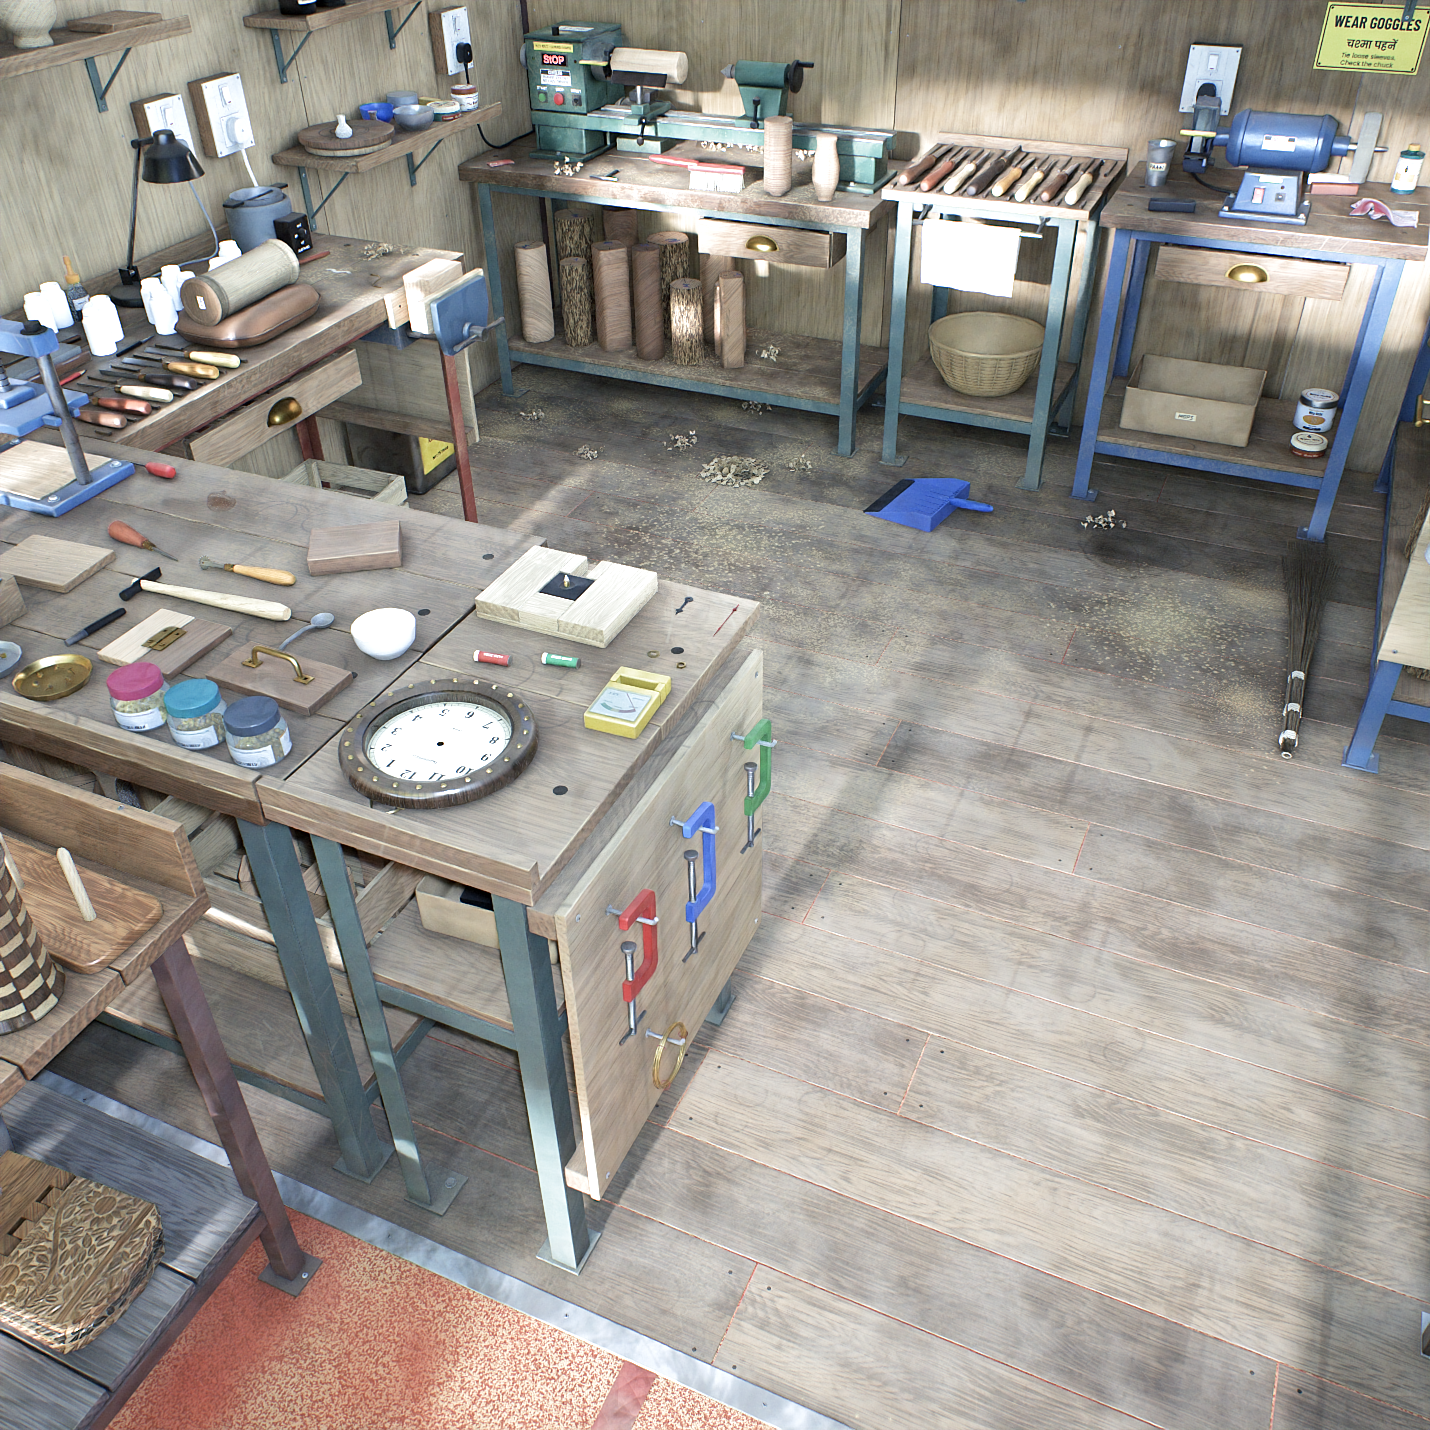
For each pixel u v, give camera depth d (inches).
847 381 150.76
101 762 62.69
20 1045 50.65
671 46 156.65
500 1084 84.50
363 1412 68.19
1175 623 126.32
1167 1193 77.53
